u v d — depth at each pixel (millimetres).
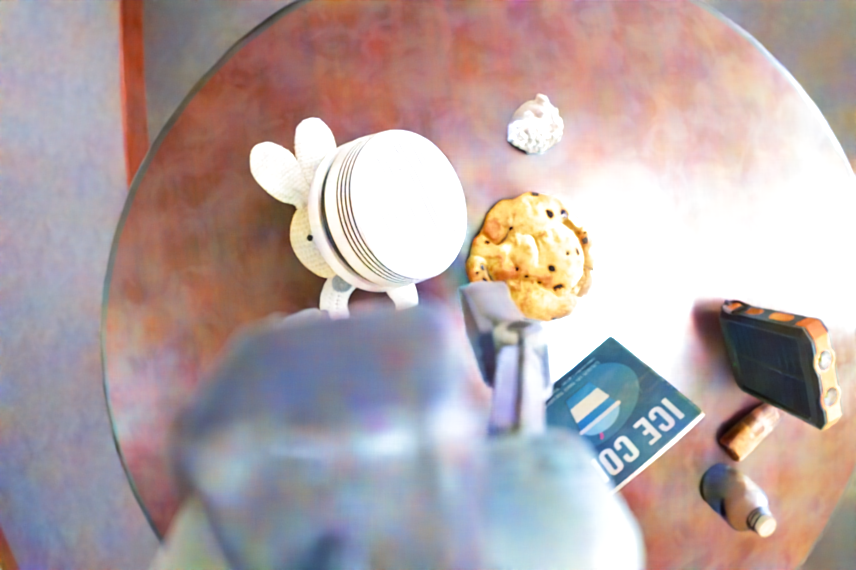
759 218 429
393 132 360
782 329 326
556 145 431
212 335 450
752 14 1413
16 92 878
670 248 433
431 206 377
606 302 438
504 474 62
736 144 425
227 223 443
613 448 343
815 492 444
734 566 451
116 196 1302
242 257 445
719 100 423
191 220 444
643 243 434
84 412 1027
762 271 432
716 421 442
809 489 444
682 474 446
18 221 892
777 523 447
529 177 433
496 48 427
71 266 1071
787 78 418
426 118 432
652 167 429
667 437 317
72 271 1073
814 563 1529
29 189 934
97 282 1170
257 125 437
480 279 423
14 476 752
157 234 446
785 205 427
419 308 56
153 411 457
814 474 442
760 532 345
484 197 435
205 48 1475
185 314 449
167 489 462
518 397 97
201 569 52
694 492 447
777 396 360
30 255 925
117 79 1331
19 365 843
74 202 1105
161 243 446
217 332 450
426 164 378
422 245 368
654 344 439
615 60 424
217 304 448
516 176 433
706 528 449
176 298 449
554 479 60
